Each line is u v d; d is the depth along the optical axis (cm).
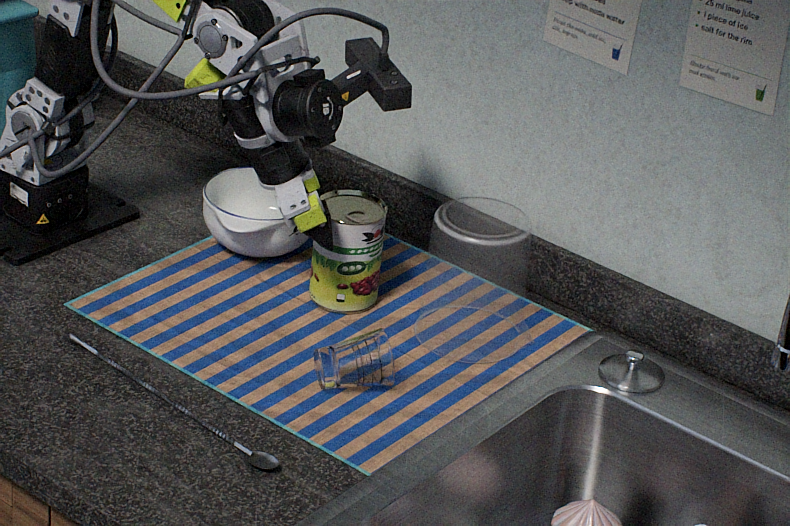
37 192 193.7
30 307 184.6
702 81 177.0
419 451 168.2
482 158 198.2
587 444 183.8
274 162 176.8
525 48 189.4
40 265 192.2
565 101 188.4
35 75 188.4
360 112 207.4
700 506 177.6
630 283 188.8
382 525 161.5
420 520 166.7
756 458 172.9
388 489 162.8
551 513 186.9
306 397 174.7
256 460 164.7
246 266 195.9
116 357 178.0
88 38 186.1
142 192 209.0
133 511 156.9
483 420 174.1
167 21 222.8
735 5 171.8
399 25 199.3
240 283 192.6
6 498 169.2
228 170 201.4
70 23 183.1
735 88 174.9
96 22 174.1
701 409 179.5
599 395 181.4
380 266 189.8
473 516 174.8
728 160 178.2
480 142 197.6
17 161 193.8
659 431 178.2
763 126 174.4
